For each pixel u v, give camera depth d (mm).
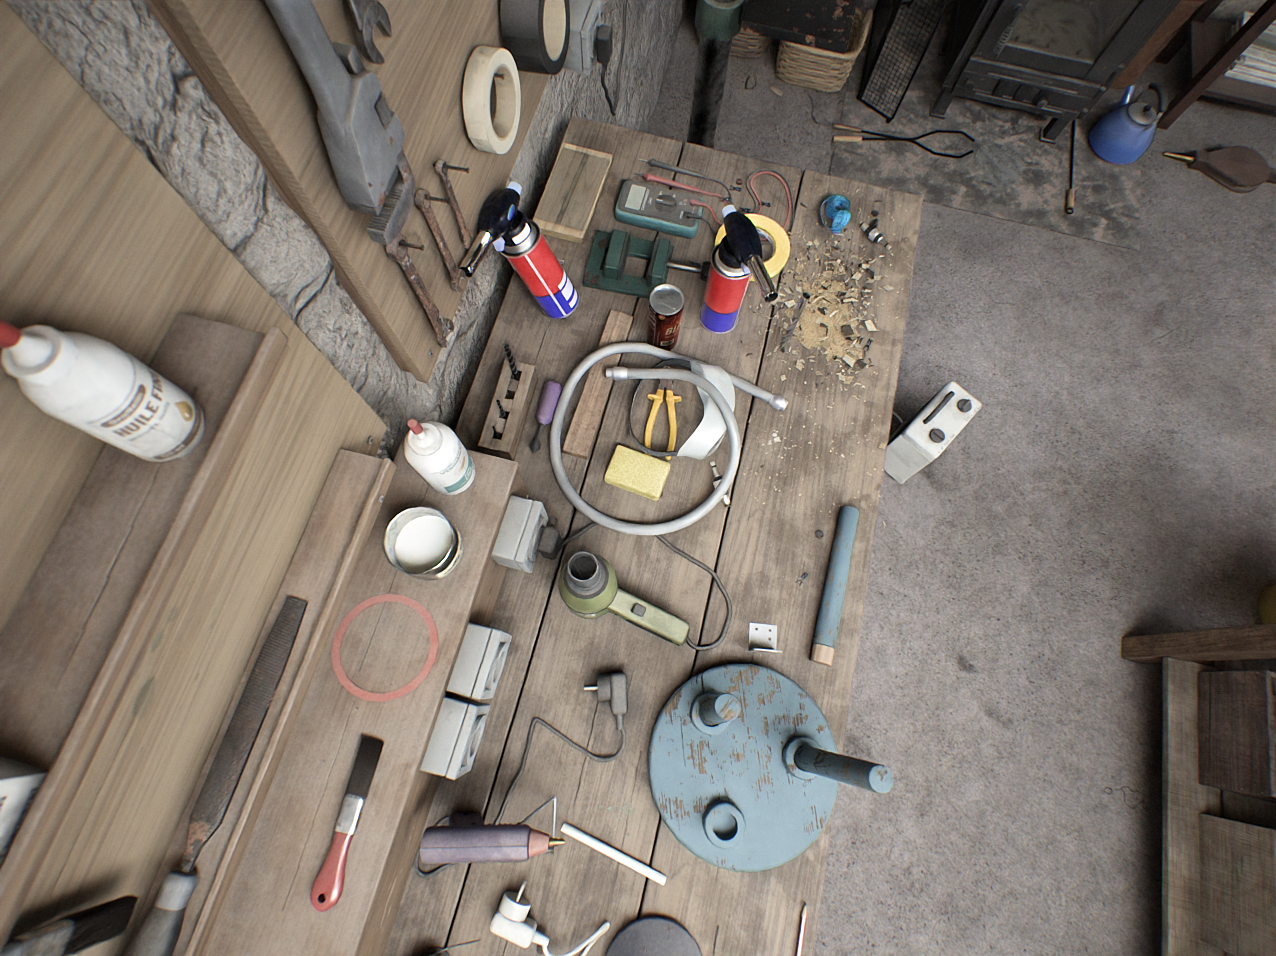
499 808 880
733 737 889
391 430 893
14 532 357
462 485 811
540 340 1097
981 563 1912
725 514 1018
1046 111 2246
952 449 2020
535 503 859
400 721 750
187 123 462
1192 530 1969
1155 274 2248
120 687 355
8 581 360
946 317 2164
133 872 524
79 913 451
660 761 877
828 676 948
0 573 355
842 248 1176
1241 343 2177
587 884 856
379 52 542
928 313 2166
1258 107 2298
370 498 652
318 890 683
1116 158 2339
